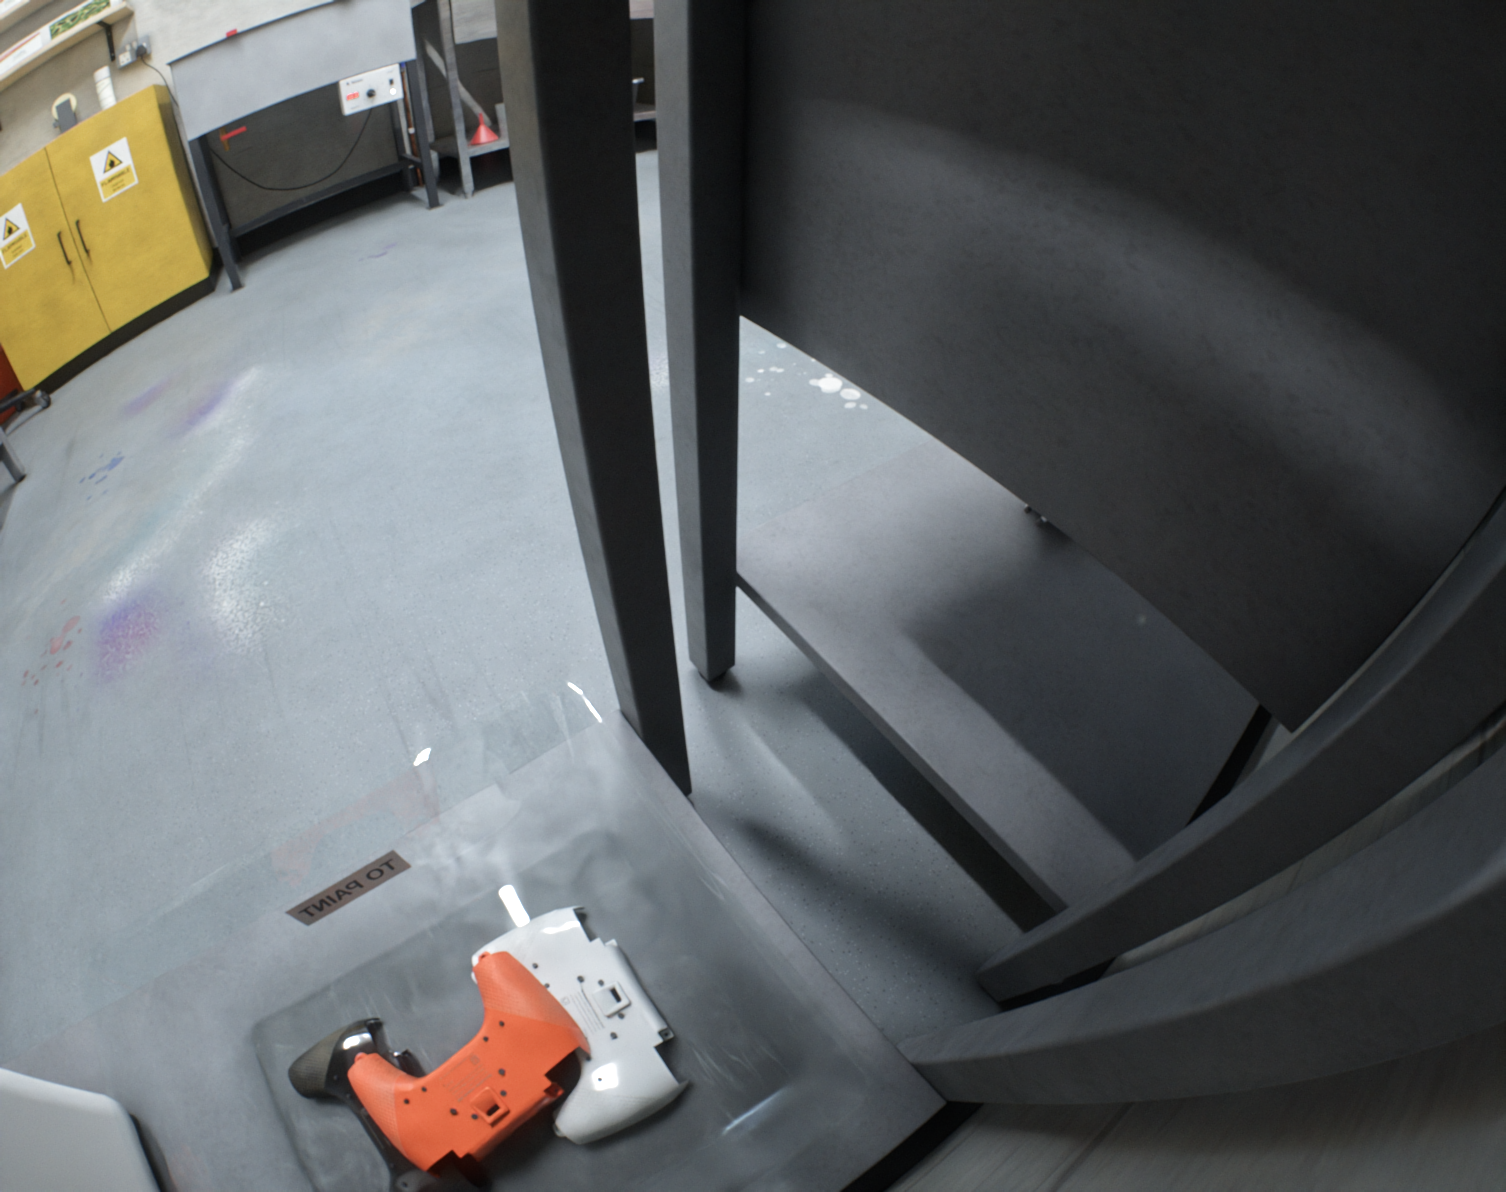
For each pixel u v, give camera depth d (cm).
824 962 57.0
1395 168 10.2
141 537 92.6
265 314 153.2
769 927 43.8
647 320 133.0
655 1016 37.7
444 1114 30.1
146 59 112.1
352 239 190.8
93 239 124.6
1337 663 20.4
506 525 92.8
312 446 107.1
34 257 109.0
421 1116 29.6
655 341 126.8
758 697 75.7
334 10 126.0
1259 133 13.7
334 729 70.8
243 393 122.9
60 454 115.8
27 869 50.7
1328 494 18.4
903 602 62.7
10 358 120.9
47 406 136.8
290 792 65.0
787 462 102.2
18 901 47.3
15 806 56.0
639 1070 34.9
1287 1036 9.9
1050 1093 22.0
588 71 18.2
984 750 52.8
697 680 77.0
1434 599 14.7
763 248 38.9
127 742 66.2
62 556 89.9
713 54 28.5
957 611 62.1
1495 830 5.7
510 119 20.3
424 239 180.0
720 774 69.6
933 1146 38.2
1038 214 23.3
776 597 62.8
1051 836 47.7
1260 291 17.2
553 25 16.2
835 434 107.3
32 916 46.8
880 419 110.6
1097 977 46.1
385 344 131.5
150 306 157.4
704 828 48.5
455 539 91.0
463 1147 28.9
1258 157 14.3
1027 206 23.5
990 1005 53.6
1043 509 31.7
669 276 41.3
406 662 77.4
